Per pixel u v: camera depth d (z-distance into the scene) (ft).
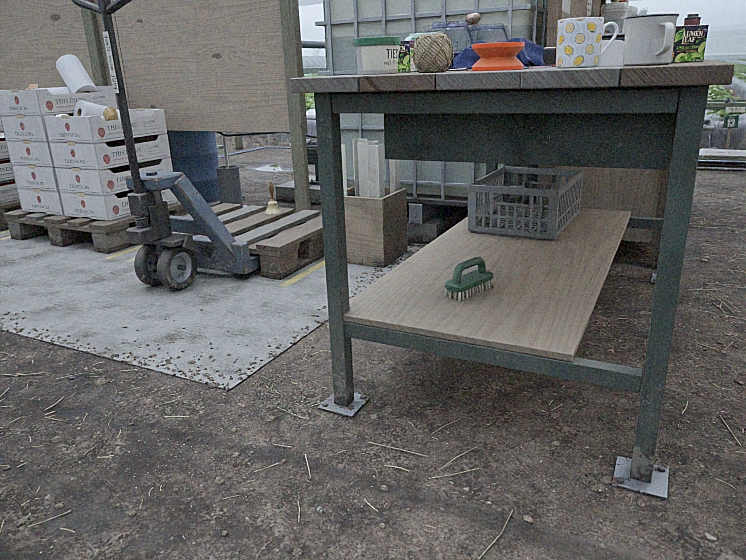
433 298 4.886
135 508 3.868
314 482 4.048
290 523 3.687
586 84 3.196
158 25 10.410
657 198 7.701
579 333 4.159
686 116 3.142
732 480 3.922
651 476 3.863
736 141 15.769
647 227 7.331
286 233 8.430
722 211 10.694
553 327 4.269
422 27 8.346
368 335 4.583
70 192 9.783
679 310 6.581
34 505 3.930
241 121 10.231
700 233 9.422
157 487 4.056
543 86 3.299
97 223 9.434
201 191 12.342
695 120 3.129
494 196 7.402
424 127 4.217
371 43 4.092
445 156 4.213
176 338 6.315
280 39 9.386
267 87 9.774
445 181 8.905
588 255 5.816
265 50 9.573
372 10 8.602
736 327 6.119
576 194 7.067
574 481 3.963
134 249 9.642
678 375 5.232
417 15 8.260
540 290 4.970
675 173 3.250
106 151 9.351
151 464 4.303
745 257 8.228
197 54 10.218
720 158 14.400
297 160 9.811
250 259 7.969
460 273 4.801
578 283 5.094
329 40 8.970
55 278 8.378
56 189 9.918
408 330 4.398
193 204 7.480
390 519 3.695
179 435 4.646
